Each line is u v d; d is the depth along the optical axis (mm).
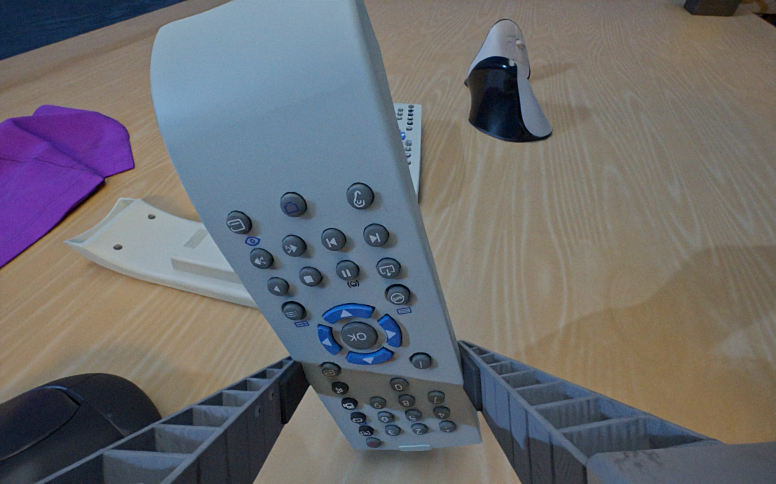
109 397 155
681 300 215
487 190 299
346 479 155
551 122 381
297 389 109
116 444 62
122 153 357
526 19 675
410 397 119
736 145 337
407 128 326
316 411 176
